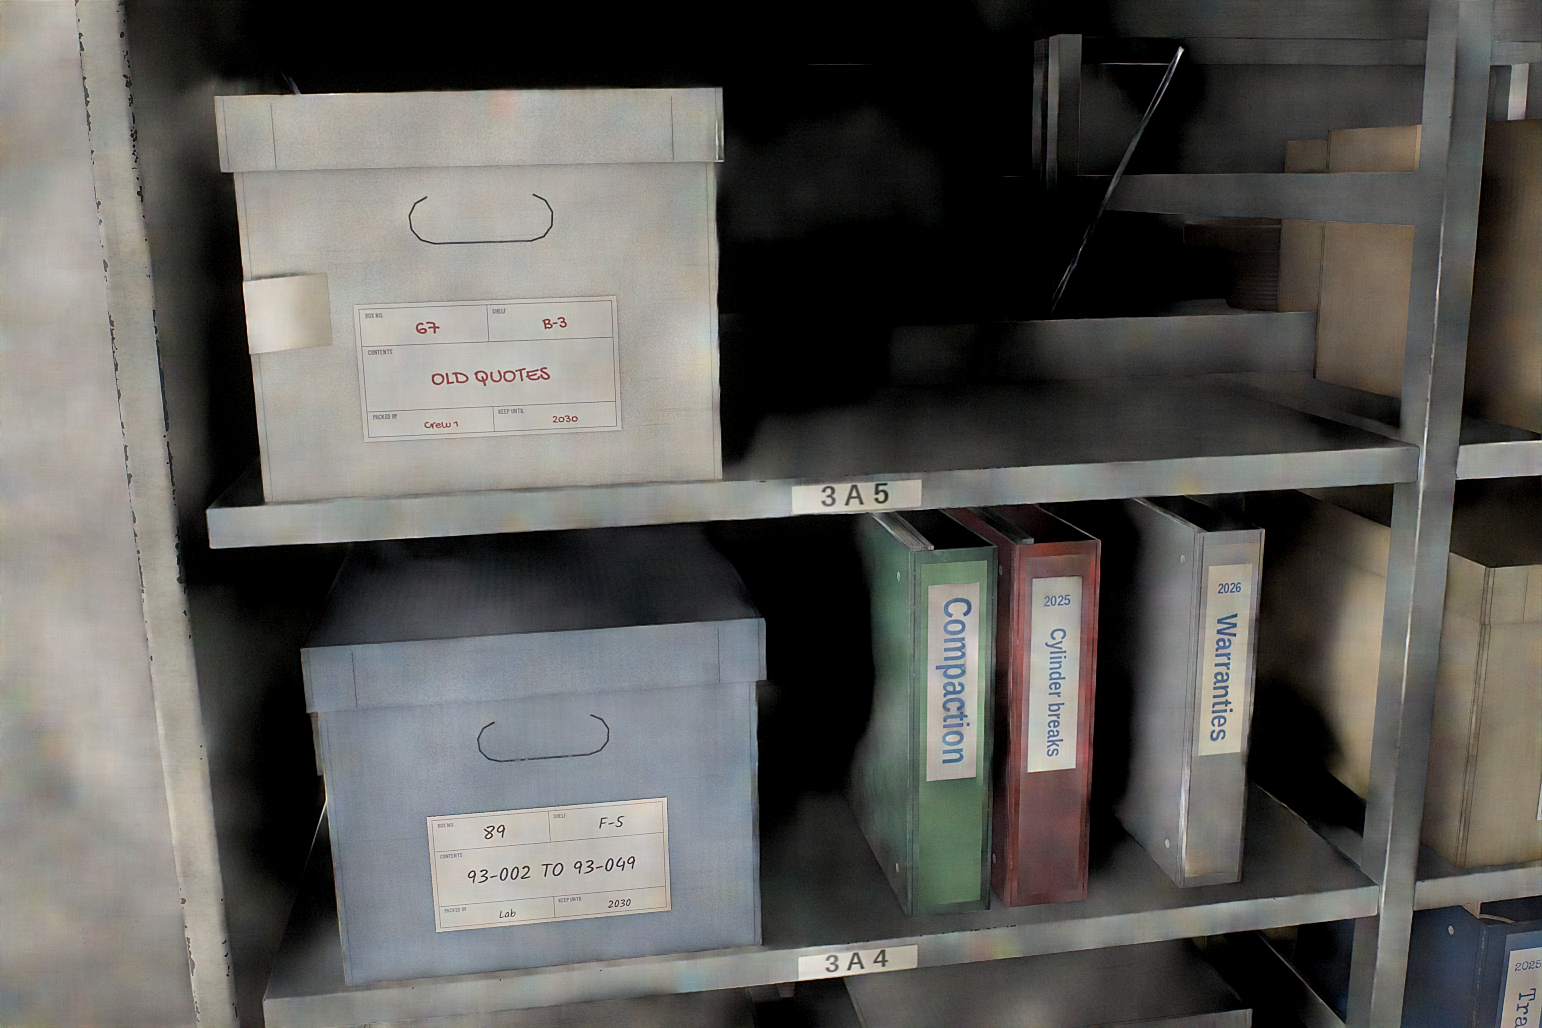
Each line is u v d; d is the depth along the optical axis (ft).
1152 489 3.361
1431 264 3.376
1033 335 4.617
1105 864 3.873
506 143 2.967
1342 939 4.643
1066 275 4.593
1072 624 3.504
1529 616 3.623
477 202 3.004
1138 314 6.790
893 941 3.518
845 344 4.524
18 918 7.331
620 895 3.403
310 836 4.374
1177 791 3.715
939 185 7.220
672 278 3.104
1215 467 3.375
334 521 3.071
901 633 3.519
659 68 6.876
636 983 3.431
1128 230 7.431
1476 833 3.771
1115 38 5.882
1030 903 3.660
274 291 2.976
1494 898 3.788
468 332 3.056
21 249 6.627
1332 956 4.709
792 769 4.547
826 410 4.139
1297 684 4.587
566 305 3.076
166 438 2.963
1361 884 3.724
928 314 6.961
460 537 4.097
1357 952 3.852
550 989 3.398
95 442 6.874
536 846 3.340
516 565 3.785
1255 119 7.408
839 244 7.205
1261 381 4.559
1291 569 4.588
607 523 3.169
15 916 7.326
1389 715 3.652
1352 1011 3.888
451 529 3.116
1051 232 5.862
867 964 3.511
